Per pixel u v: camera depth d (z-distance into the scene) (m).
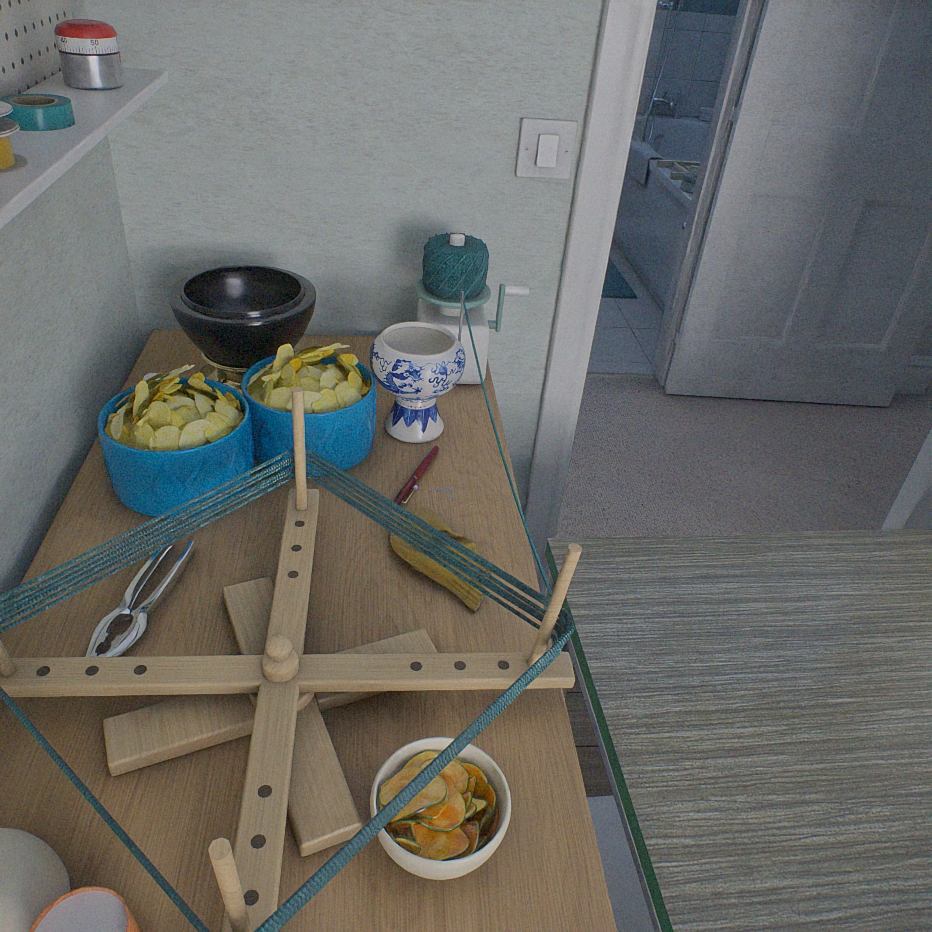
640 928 1.241
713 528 2.456
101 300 1.138
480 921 0.589
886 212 2.720
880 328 2.977
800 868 0.708
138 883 0.592
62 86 0.867
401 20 1.101
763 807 0.754
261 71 1.123
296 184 1.218
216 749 0.687
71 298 1.026
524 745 0.716
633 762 0.783
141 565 0.861
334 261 1.294
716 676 0.881
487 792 0.639
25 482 0.898
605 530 2.406
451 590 0.858
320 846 0.617
